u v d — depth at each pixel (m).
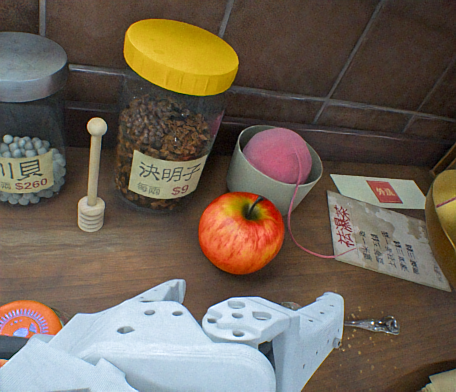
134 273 0.286
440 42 0.401
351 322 0.310
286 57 0.367
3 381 0.064
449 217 0.272
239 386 0.083
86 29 0.294
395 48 0.393
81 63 0.316
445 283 0.386
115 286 0.274
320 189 0.439
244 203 0.291
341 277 0.349
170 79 0.233
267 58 0.362
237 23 0.326
